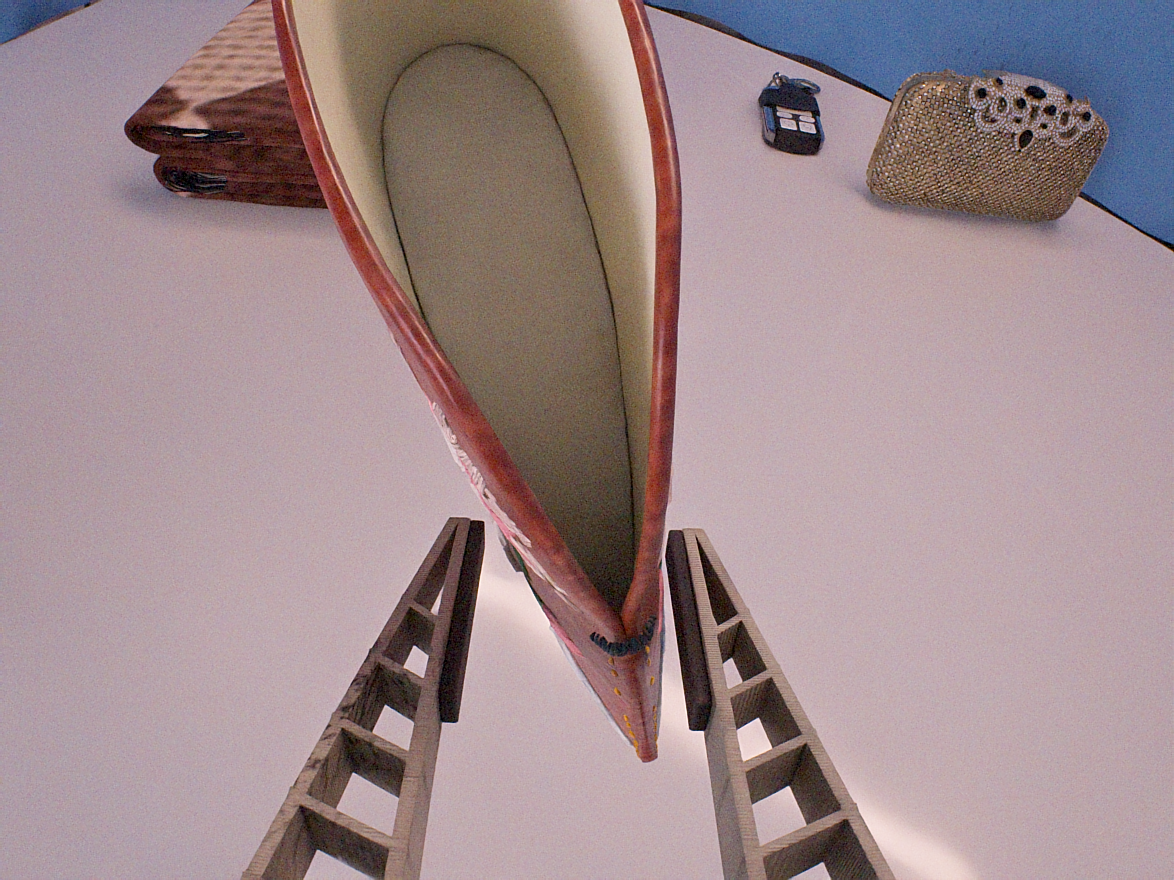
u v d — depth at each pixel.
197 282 0.417
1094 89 0.557
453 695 0.080
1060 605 0.350
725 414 0.400
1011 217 0.555
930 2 0.585
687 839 0.269
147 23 0.637
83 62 0.583
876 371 0.435
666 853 0.265
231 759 0.264
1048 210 0.541
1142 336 0.498
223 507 0.331
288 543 0.325
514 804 0.271
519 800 0.272
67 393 0.357
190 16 0.648
